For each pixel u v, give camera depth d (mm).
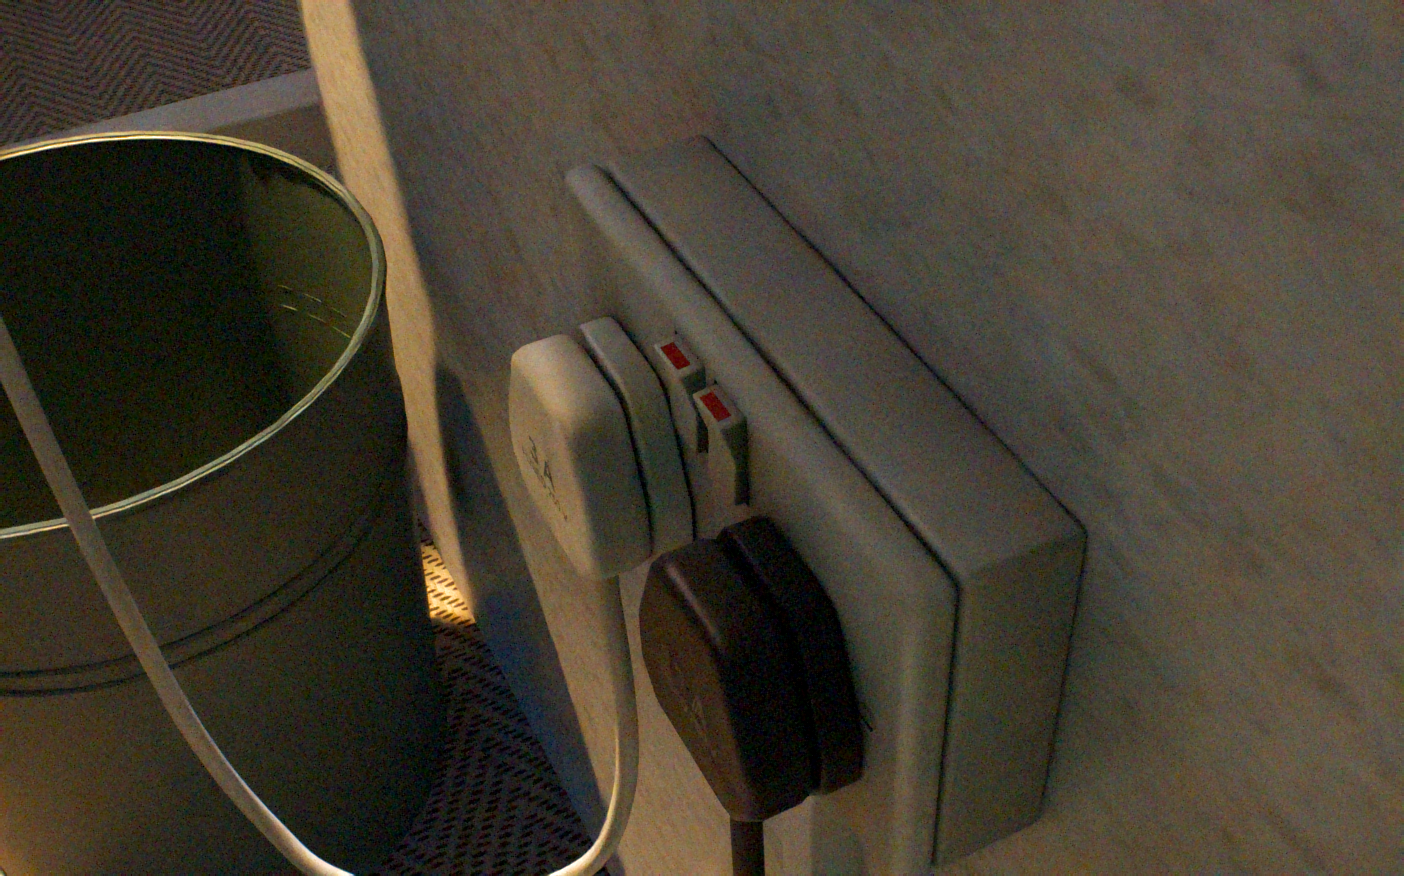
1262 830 256
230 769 490
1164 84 218
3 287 776
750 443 306
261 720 676
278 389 837
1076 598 284
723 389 309
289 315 800
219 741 669
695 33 356
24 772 662
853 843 430
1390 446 201
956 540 272
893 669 278
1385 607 212
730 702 289
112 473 861
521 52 479
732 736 293
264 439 593
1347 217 195
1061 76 238
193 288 805
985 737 297
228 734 670
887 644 277
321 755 716
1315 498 218
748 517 321
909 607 264
